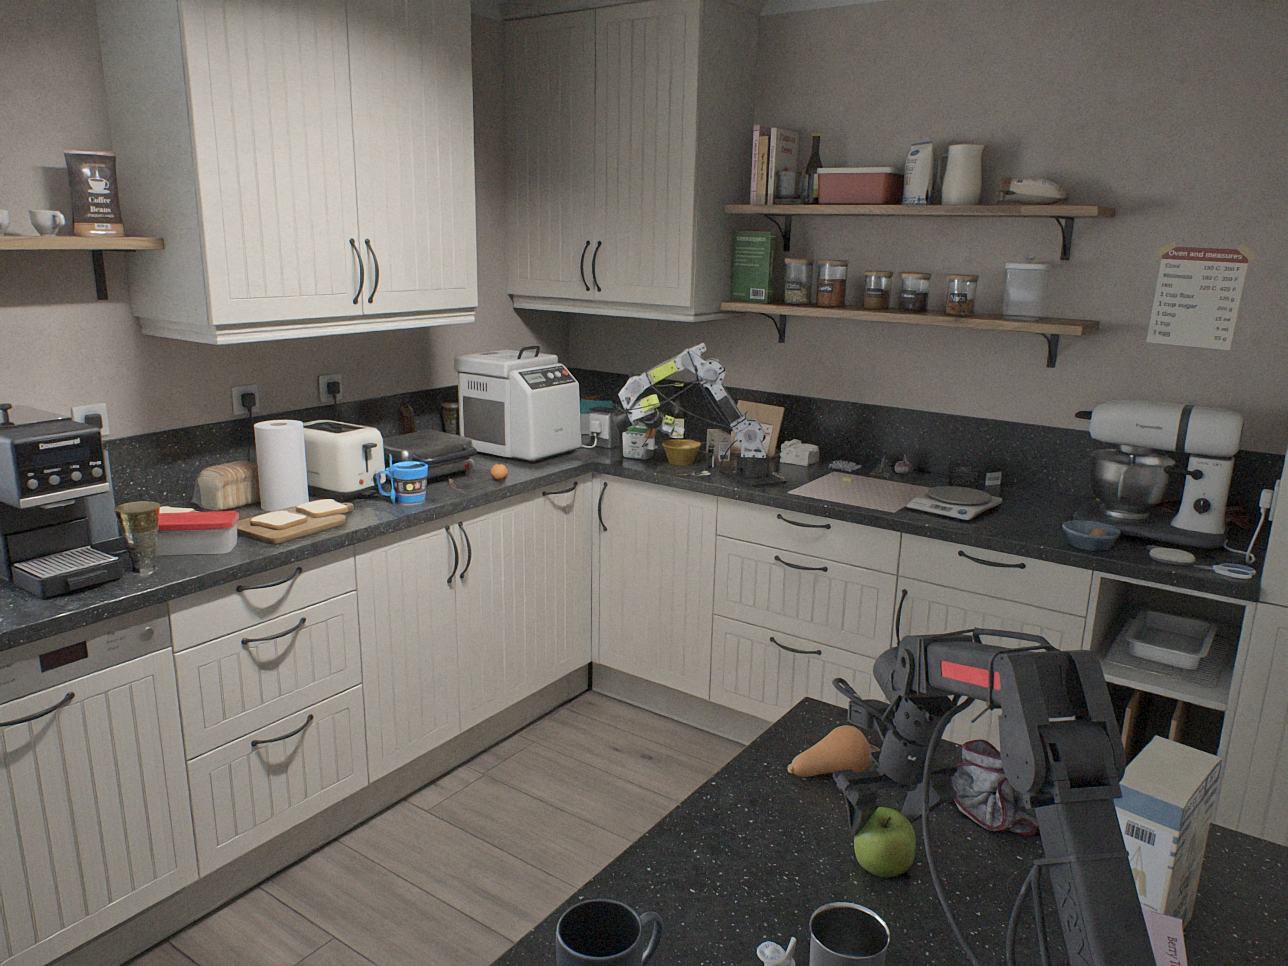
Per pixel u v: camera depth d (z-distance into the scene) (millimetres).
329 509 2519
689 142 3062
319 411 3020
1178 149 2621
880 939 931
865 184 2930
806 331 3365
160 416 2617
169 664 2114
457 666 2889
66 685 1937
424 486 2694
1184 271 2670
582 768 3057
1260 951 1056
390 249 2701
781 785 1355
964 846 1228
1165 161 2644
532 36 3333
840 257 3239
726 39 3097
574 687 3514
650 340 3755
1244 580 2222
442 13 2715
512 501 2964
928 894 1137
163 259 2370
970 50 2875
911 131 3021
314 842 2629
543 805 2857
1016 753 833
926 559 2645
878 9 3005
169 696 2127
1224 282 2621
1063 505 2819
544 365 3298
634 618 3302
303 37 2375
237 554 2254
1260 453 2640
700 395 3654
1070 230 2812
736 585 3028
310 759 2481
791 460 3253
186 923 2337
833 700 2907
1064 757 809
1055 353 2903
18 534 2023
